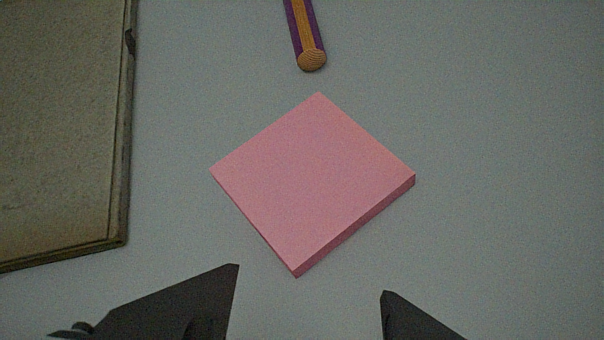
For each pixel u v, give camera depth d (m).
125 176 0.275
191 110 0.302
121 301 0.241
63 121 0.298
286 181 0.250
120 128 0.288
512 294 0.212
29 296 0.251
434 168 0.252
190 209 0.263
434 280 0.221
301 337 0.218
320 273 0.232
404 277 0.224
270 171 0.255
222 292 0.155
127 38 0.331
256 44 0.324
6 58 0.341
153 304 0.139
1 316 0.248
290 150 0.261
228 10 0.348
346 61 0.303
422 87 0.282
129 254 0.255
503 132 0.257
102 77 0.314
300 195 0.245
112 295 0.244
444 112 0.270
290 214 0.240
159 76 0.323
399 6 0.321
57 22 0.354
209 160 0.279
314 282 0.230
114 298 0.243
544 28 0.290
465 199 0.240
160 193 0.272
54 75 0.323
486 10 0.306
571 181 0.236
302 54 0.290
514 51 0.285
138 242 0.258
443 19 0.308
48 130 0.296
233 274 0.170
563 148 0.246
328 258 0.235
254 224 0.240
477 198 0.239
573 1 0.298
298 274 0.230
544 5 0.300
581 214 0.226
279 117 0.287
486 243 0.226
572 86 0.265
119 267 0.252
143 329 0.125
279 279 0.234
